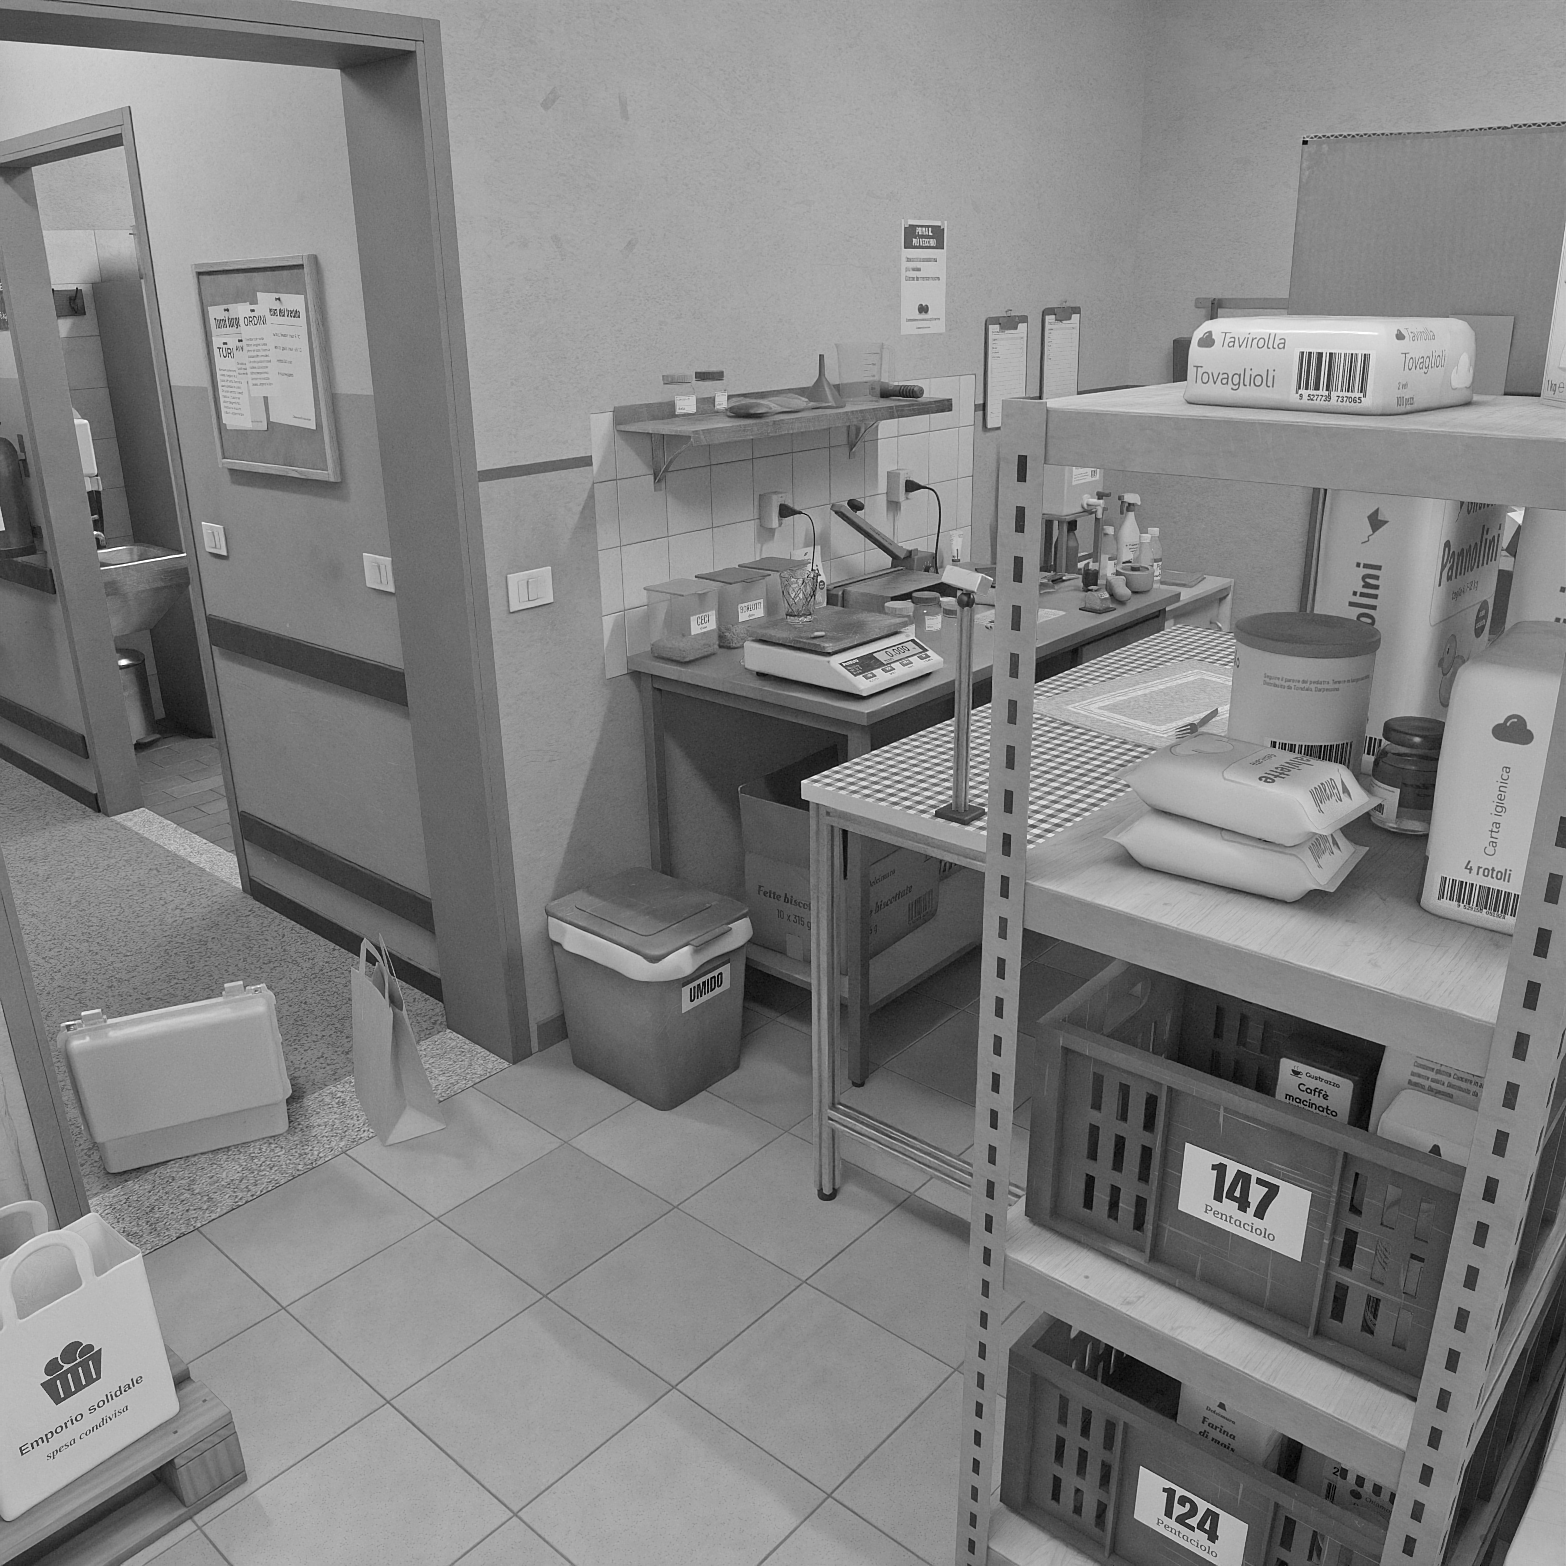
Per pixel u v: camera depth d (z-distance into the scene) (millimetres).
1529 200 986
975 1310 1277
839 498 3597
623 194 2835
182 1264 2493
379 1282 2445
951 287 3769
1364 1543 1116
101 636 4526
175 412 3553
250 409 3256
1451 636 1321
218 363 3301
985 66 3670
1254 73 4083
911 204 3559
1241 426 882
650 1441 2092
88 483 4480
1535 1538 1057
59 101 3542
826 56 3199
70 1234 1772
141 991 3494
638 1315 2358
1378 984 929
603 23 2699
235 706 3778
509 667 2884
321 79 2740
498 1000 3098
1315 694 1173
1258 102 4100
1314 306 1103
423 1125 2883
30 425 4232
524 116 2610
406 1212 2635
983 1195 1228
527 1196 2678
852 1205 2634
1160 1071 1126
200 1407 1979
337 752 3451
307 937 3779
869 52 3308
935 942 3249
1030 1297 1227
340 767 3462
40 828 4598
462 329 2607
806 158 3224
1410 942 987
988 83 3696
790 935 3174
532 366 2758
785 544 3473
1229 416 888
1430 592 1248
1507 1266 916
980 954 3611
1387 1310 1057
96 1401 1851
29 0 1918
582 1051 3082
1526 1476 1717
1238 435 885
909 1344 2279
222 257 3185
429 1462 2057
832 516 3592
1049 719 2666
